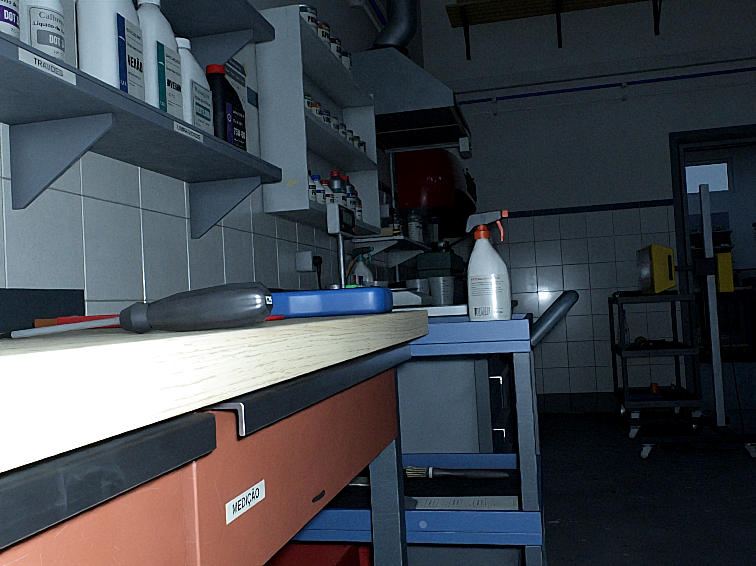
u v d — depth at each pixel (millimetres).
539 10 5486
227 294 464
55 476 284
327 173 2890
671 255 3810
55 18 1041
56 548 325
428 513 1206
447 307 2045
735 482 3273
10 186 1150
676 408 4979
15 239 1154
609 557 2430
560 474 3596
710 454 3849
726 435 3705
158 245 1586
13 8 956
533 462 1171
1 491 256
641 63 5360
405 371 2120
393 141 3834
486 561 1583
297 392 563
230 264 1948
